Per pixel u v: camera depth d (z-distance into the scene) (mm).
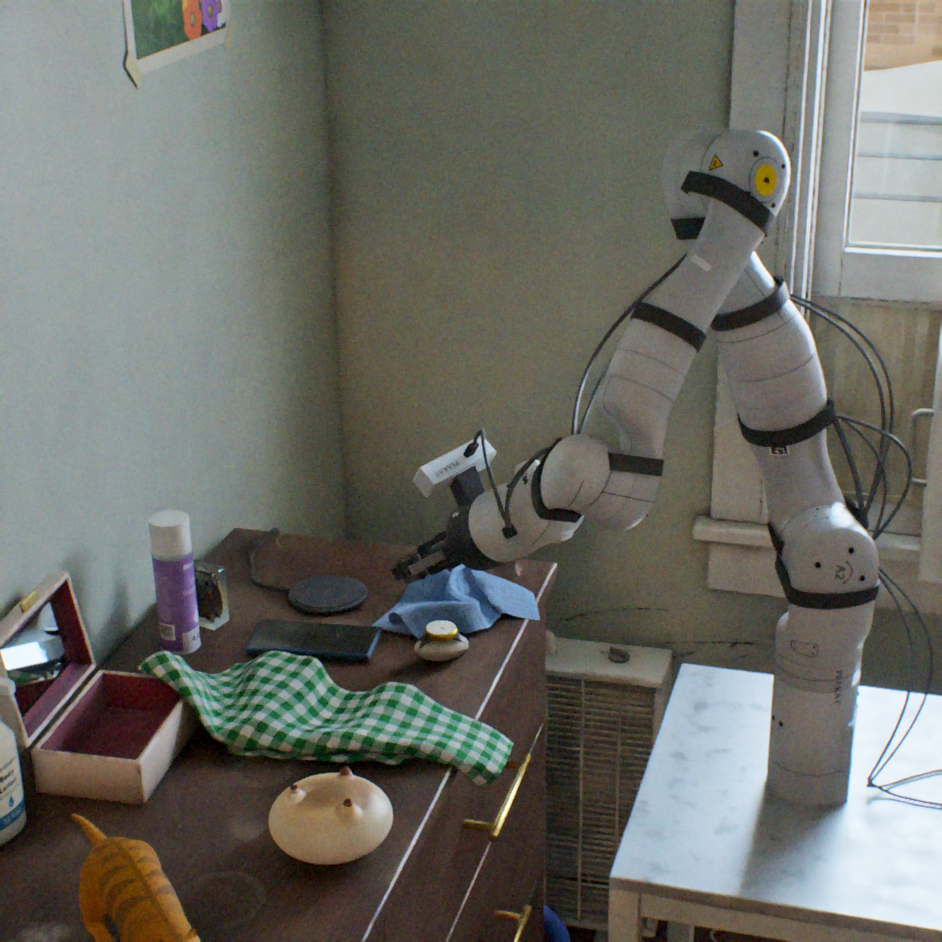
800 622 1732
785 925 1672
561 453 1517
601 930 2814
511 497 1605
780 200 1557
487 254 2590
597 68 2433
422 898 1730
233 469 2340
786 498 1748
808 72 2356
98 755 1691
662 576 2725
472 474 1687
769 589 2663
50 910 1542
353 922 1521
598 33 2413
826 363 2637
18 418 1761
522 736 2143
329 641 1986
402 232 2613
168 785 1728
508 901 2156
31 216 1748
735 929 1691
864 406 2649
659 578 2728
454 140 2533
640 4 2381
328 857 1561
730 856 1735
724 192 1519
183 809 1688
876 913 1647
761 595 2691
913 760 1896
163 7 1993
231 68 2205
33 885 1577
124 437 2004
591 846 2752
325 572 2177
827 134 2475
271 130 2358
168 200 2059
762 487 2594
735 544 2648
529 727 2181
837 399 2653
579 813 2728
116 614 2028
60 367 1837
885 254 2521
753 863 1723
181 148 2081
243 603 2099
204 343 2204
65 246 1823
